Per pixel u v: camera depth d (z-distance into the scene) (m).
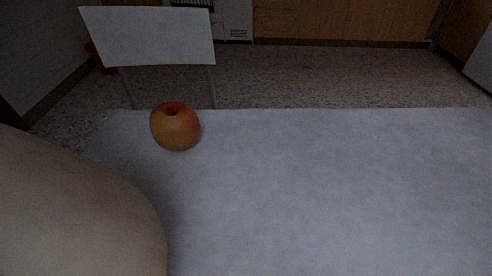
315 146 0.412
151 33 0.774
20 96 1.487
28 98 1.538
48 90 1.689
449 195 0.353
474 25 2.422
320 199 0.333
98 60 1.986
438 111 0.519
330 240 0.290
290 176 0.359
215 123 0.439
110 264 0.122
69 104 1.751
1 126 0.118
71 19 1.930
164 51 0.811
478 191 0.362
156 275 0.152
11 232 0.092
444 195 0.352
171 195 0.322
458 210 0.335
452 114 0.514
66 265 0.105
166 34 0.784
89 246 0.116
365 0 2.555
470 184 0.371
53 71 1.737
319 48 2.863
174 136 0.347
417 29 2.834
